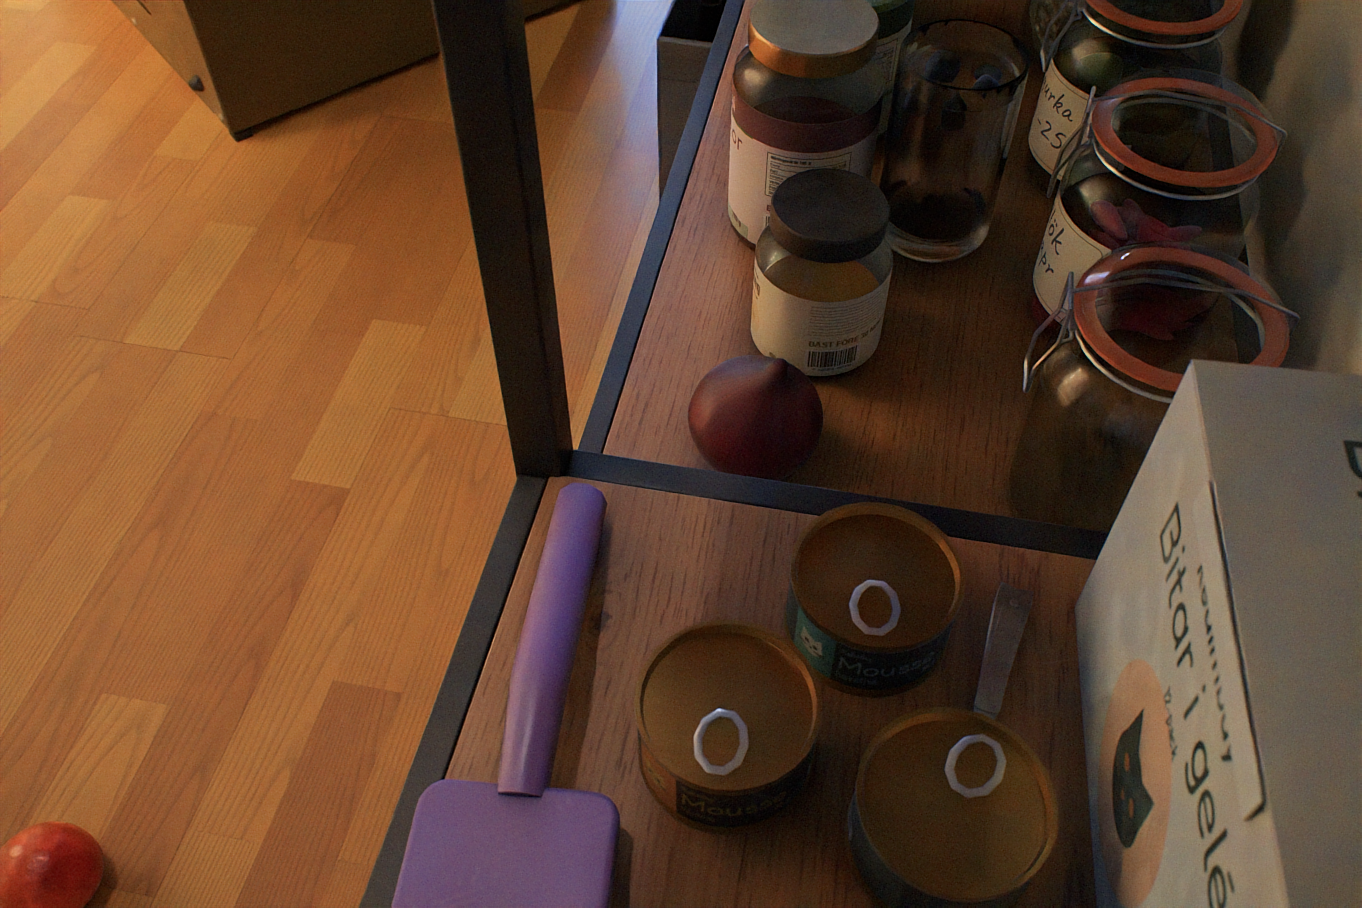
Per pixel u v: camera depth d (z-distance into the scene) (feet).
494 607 1.596
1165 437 1.283
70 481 4.069
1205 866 1.037
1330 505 1.106
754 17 2.141
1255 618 1.029
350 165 5.171
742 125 2.231
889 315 2.322
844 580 1.485
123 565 3.851
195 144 5.265
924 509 1.701
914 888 1.252
